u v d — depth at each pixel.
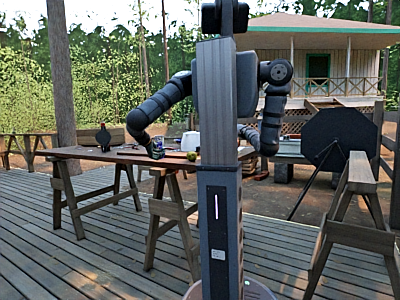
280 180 3.326
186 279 1.420
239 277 0.747
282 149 3.273
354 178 0.911
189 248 1.284
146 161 1.340
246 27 0.846
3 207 2.845
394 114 2.465
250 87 0.737
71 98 4.278
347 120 1.786
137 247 1.803
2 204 2.958
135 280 1.430
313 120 1.915
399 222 1.890
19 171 5.097
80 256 1.716
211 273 0.769
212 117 0.701
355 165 1.133
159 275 1.466
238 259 0.731
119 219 2.339
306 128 1.953
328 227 0.986
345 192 0.942
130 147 2.045
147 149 1.090
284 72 0.744
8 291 1.385
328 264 1.501
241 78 0.743
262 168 4.134
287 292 1.280
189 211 1.873
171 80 0.857
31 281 1.463
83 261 1.653
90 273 1.517
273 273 1.438
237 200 0.703
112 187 2.669
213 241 0.747
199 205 0.749
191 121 4.847
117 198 2.312
